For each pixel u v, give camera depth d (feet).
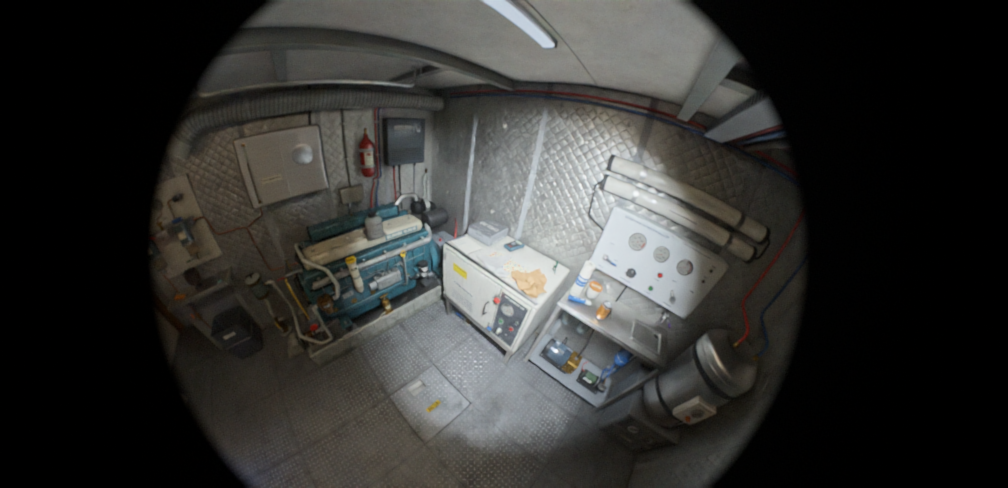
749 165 1.394
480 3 1.040
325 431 2.873
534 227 4.860
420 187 6.945
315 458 2.318
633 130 2.573
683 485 1.226
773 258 1.381
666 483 1.540
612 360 4.400
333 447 2.651
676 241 2.437
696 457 1.445
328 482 2.016
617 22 0.869
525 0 0.929
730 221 1.729
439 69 2.734
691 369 2.124
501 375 4.860
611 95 2.547
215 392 2.259
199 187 1.971
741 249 1.666
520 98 3.731
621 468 2.652
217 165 2.151
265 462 1.754
